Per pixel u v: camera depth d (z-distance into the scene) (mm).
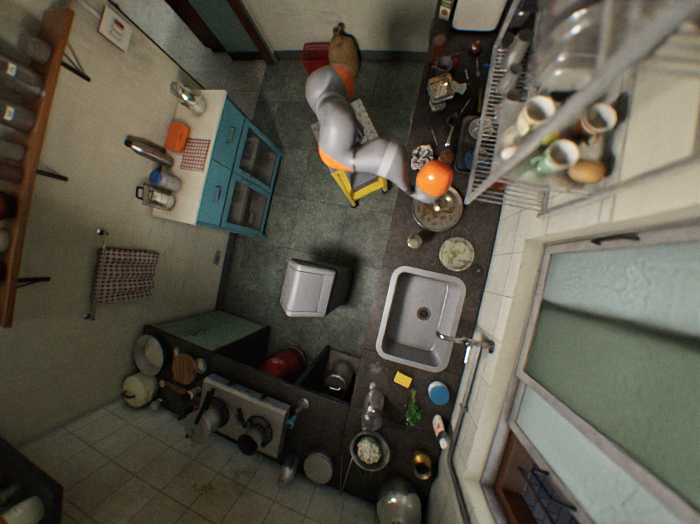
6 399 940
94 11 945
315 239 2152
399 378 1145
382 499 1027
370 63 2087
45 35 802
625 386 429
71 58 924
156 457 1150
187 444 1276
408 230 1183
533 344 750
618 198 468
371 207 2053
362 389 1211
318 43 1991
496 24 1071
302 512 1067
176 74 1383
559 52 450
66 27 788
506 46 1008
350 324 2066
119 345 1408
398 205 1196
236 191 1849
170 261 1666
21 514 699
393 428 1172
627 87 481
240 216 1870
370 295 2036
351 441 1216
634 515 370
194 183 1376
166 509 937
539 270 797
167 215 1416
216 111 1359
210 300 2167
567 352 599
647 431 372
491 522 680
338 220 2112
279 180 2246
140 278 1415
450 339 885
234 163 1601
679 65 378
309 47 2047
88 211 1122
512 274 862
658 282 412
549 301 720
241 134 1597
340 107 634
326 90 780
